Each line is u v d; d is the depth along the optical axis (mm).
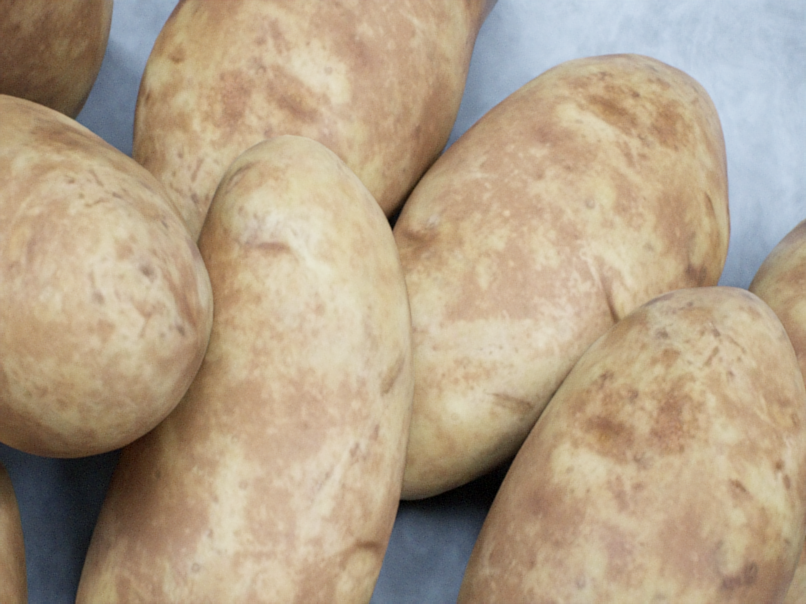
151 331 296
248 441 323
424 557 392
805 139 446
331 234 330
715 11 453
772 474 329
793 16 457
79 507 381
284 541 321
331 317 326
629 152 376
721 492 326
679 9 451
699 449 328
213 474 323
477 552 353
